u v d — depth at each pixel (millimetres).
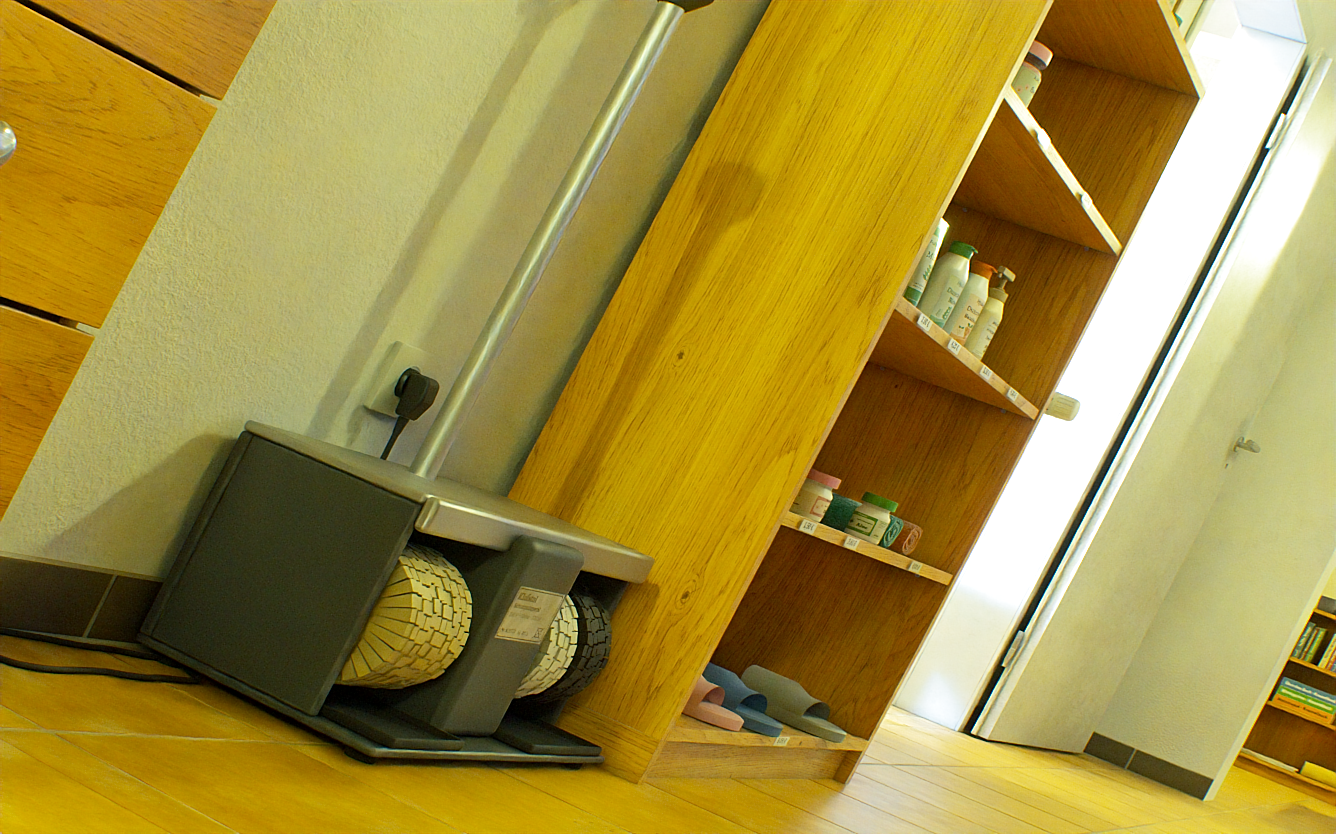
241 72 1674
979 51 2264
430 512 1779
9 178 1202
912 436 3022
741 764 2578
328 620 1793
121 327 1689
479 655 1928
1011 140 2478
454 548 1949
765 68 2351
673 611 2262
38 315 1333
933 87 2275
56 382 1320
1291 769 8880
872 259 2261
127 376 1724
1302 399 5786
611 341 2351
